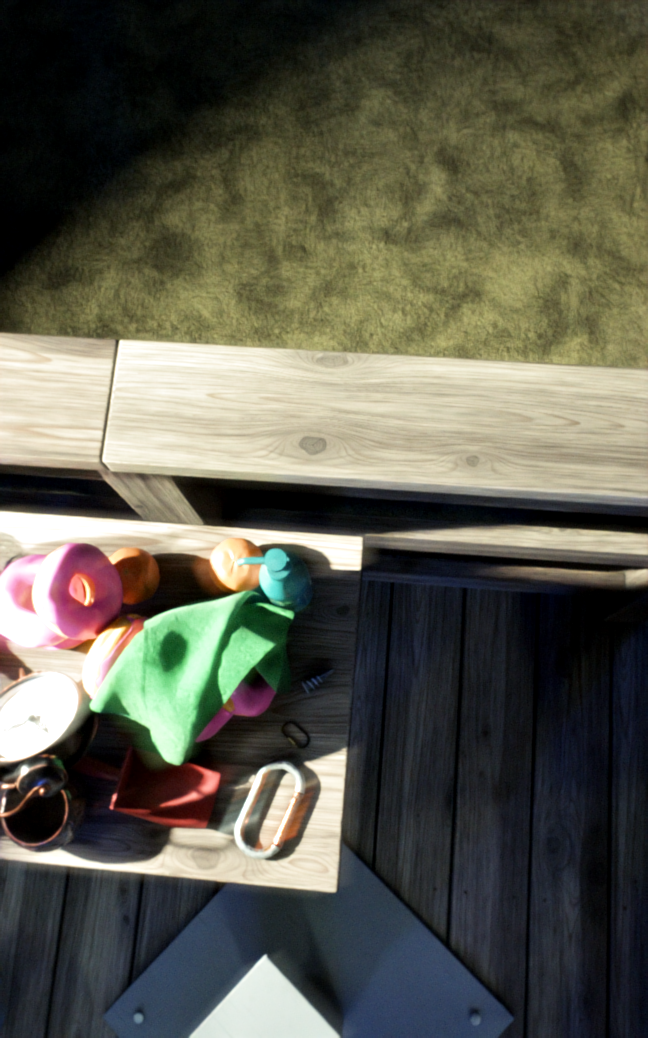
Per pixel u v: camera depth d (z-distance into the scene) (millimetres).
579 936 1703
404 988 1689
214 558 1040
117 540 1100
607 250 2039
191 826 992
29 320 2083
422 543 1430
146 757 1022
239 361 968
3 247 2131
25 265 2117
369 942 1711
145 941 1746
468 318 2021
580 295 2018
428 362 955
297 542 1086
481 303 2027
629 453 920
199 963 1720
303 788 1010
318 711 1038
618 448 922
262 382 961
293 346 2030
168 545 1094
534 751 1795
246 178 2136
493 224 2071
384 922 1717
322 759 1026
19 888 1782
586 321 2003
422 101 2157
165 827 1018
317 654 1053
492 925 1717
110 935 1752
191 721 957
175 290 2079
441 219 2082
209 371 968
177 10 2258
